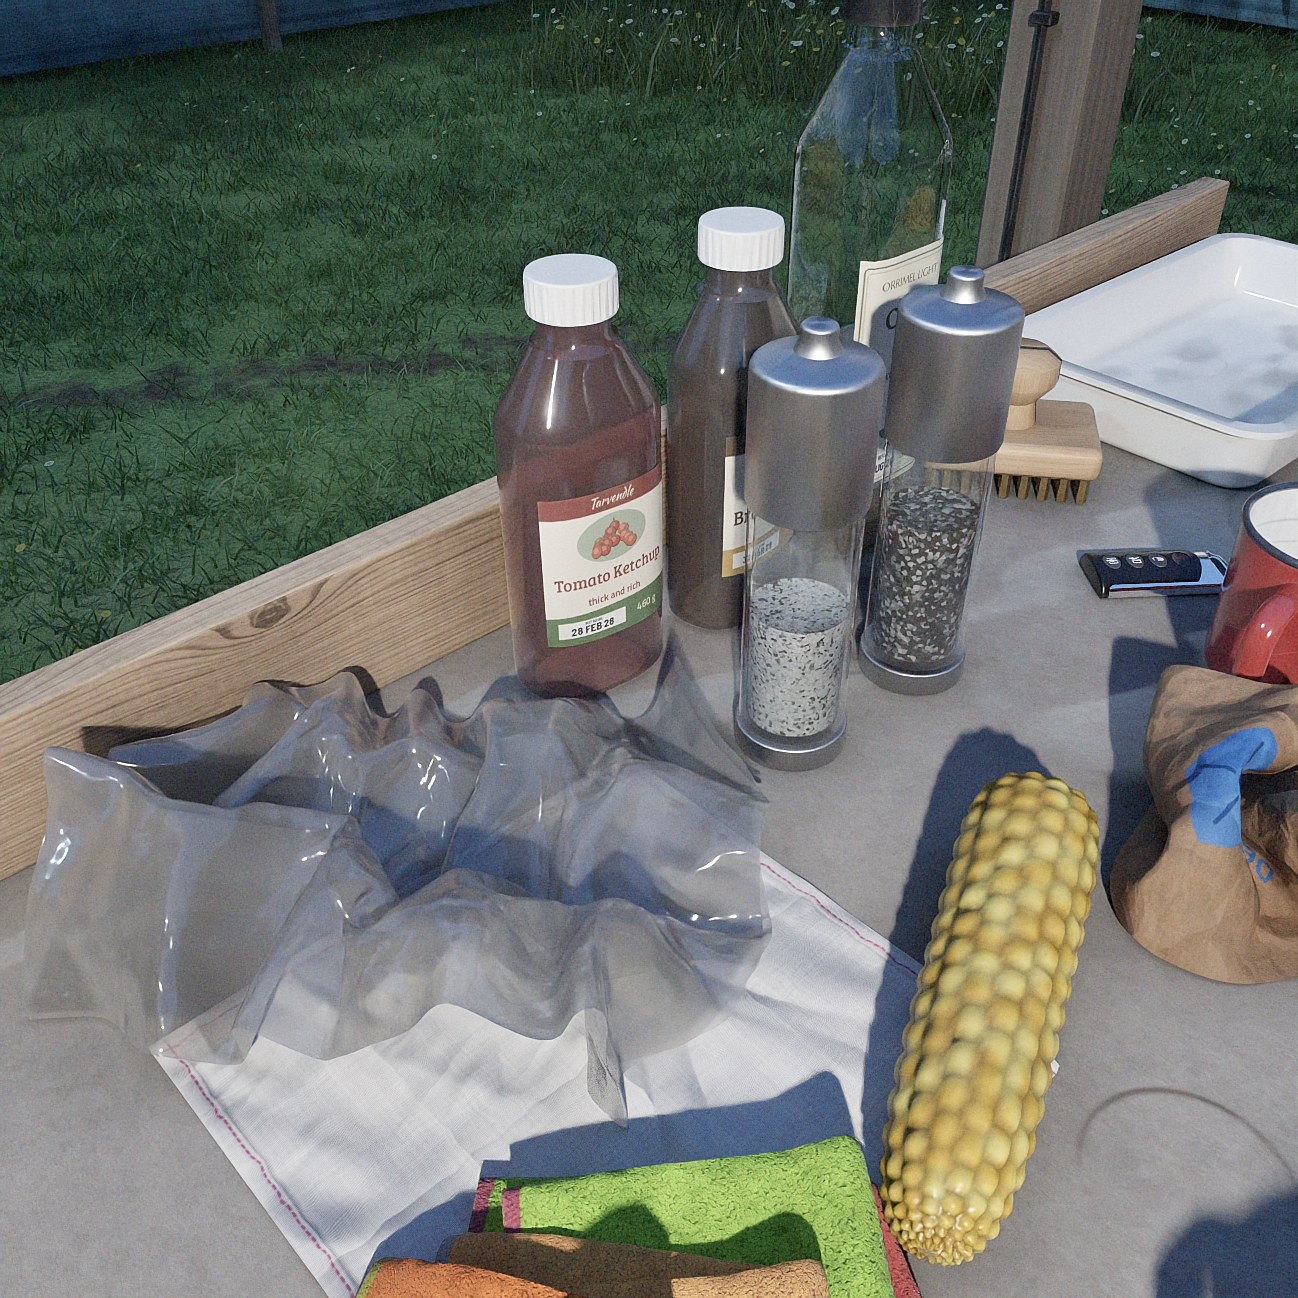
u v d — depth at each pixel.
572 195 5.180
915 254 0.575
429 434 3.462
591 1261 0.341
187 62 7.323
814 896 0.471
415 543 0.553
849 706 0.565
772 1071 0.411
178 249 4.712
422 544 0.556
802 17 6.807
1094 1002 0.434
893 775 0.528
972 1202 0.338
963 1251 0.339
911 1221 0.341
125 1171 0.386
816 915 0.465
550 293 0.465
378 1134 0.394
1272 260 0.929
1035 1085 0.368
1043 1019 0.380
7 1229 0.371
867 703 0.567
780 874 0.482
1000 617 0.620
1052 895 0.413
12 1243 0.368
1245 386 0.826
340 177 5.449
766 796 0.518
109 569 2.894
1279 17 7.623
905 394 0.493
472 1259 0.348
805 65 6.467
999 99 0.936
